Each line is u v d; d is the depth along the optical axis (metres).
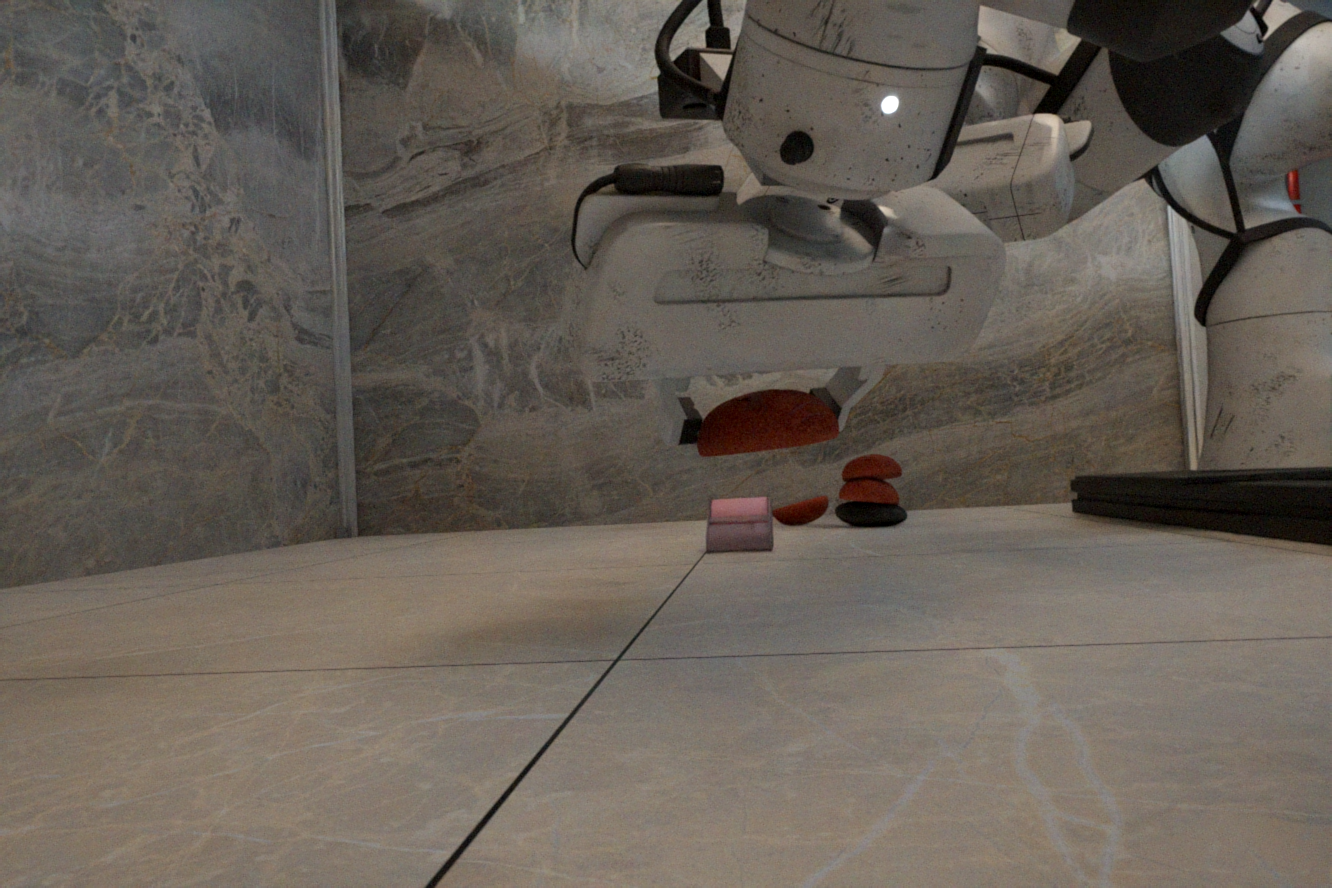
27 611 0.661
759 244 0.399
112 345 1.031
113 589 0.802
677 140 1.526
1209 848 0.165
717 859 0.172
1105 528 0.905
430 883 0.168
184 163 1.179
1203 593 0.461
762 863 0.169
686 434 0.465
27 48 0.933
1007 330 1.465
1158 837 0.171
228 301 1.260
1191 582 0.501
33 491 0.909
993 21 0.614
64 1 0.987
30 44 0.937
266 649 0.438
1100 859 0.163
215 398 1.218
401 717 0.292
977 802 0.193
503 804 0.207
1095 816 0.183
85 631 0.537
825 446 1.490
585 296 0.398
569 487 1.531
